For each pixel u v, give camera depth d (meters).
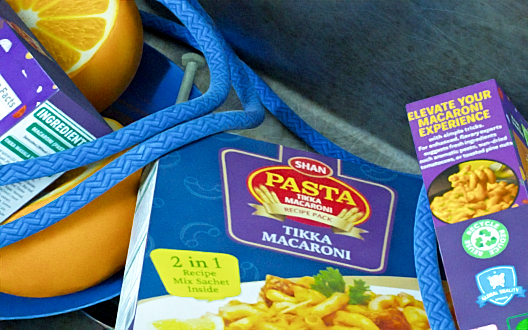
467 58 0.628
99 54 0.625
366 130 0.708
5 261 0.567
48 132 0.535
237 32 0.716
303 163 0.572
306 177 0.566
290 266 0.524
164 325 0.482
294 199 0.553
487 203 0.517
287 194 0.554
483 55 0.621
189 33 0.729
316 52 0.689
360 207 0.562
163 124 0.552
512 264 0.503
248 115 0.582
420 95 0.666
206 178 0.546
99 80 0.632
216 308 0.496
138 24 0.650
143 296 0.490
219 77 0.602
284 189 0.556
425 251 0.537
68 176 0.572
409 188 0.581
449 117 0.540
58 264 0.570
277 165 0.566
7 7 0.617
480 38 0.614
